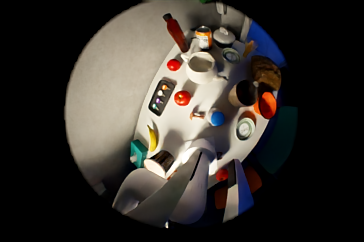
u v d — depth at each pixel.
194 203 0.059
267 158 0.189
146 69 0.316
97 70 0.119
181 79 0.318
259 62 0.134
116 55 0.150
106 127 0.249
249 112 0.222
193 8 0.167
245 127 0.223
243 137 0.224
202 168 0.151
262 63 0.125
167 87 0.338
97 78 0.133
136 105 0.391
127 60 0.203
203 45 0.229
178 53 0.317
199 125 0.300
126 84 0.267
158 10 0.107
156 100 0.360
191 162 0.061
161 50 0.307
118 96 0.259
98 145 0.214
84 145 0.130
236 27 0.433
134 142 0.399
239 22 0.318
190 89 0.307
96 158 0.200
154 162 0.252
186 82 0.311
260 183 0.130
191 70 0.218
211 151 0.213
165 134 0.359
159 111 0.362
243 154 0.228
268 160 0.174
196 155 0.070
